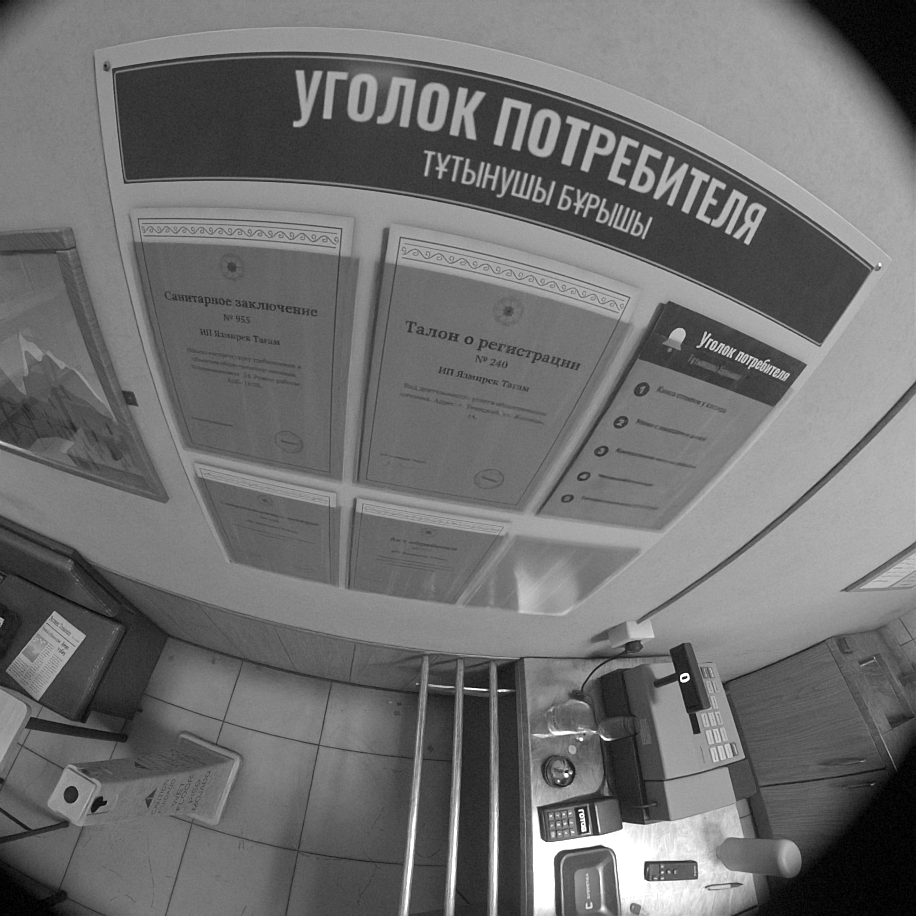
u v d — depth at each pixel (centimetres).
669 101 15.4
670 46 13.1
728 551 48.6
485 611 67.8
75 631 95.7
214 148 20.1
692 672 58.4
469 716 114.7
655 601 62.3
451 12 14.1
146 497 51.3
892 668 79.0
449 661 96.2
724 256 21.0
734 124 15.1
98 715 104.9
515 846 56.7
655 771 54.0
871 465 32.2
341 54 16.0
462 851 78.4
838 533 43.7
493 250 23.8
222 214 23.2
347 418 36.6
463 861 74.9
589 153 18.6
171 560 71.2
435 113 18.3
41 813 68.2
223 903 66.5
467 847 76.7
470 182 21.2
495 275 25.1
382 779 113.8
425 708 79.8
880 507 37.9
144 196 22.4
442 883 83.3
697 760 52.8
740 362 26.1
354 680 134.5
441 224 23.4
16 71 14.2
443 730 133.3
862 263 17.6
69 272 26.0
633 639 67.3
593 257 23.4
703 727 60.0
